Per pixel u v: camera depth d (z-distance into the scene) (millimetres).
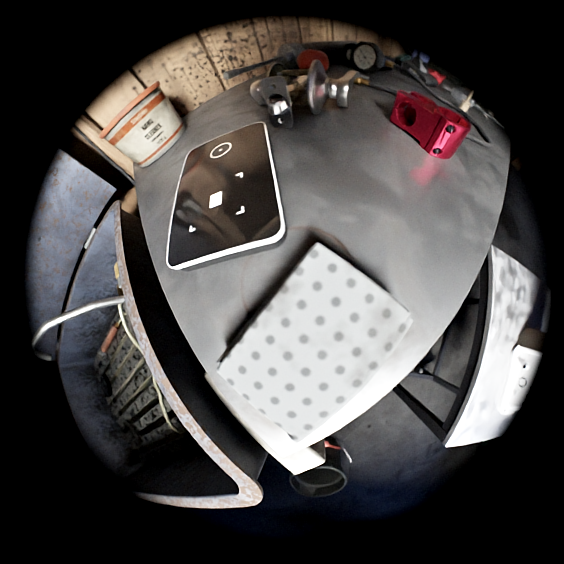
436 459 520
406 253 95
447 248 89
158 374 110
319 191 114
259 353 76
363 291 74
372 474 620
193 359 166
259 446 129
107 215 193
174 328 175
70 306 200
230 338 105
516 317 147
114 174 214
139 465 215
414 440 633
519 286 154
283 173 124
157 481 119
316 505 597
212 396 146
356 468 663
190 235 103
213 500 73
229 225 98
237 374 76
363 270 98
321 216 110
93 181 143
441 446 550
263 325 79
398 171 107
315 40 166
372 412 759
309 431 64
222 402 135
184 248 102
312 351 72
